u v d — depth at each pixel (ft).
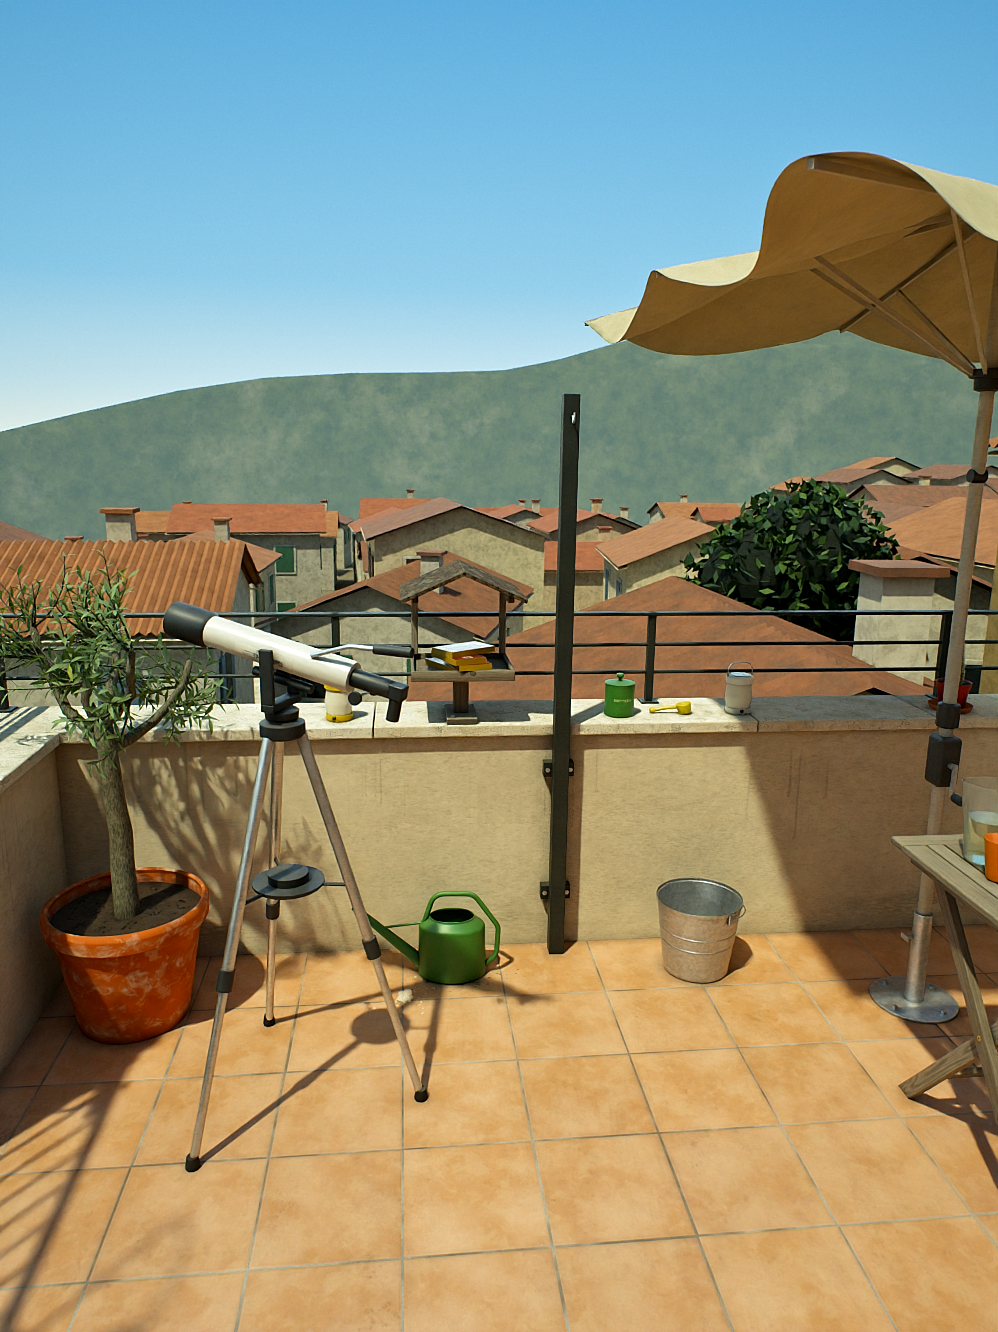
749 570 58.373
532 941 10.713
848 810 10.773
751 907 10.916
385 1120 7.824
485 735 10.017
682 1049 8.820
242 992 9.644
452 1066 8.527
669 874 10.710
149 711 10.326
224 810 9.988
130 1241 6.591
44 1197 6.967
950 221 8.312
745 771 10.529
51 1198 6.959
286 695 7.494
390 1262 6.451
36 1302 6.110
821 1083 8.368
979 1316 6.108
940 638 11.291
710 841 10.674
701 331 10.428
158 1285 6.247
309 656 7.128
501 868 10.474
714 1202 7.012
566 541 9.463
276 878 7.598
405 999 9.560
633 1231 6.739
